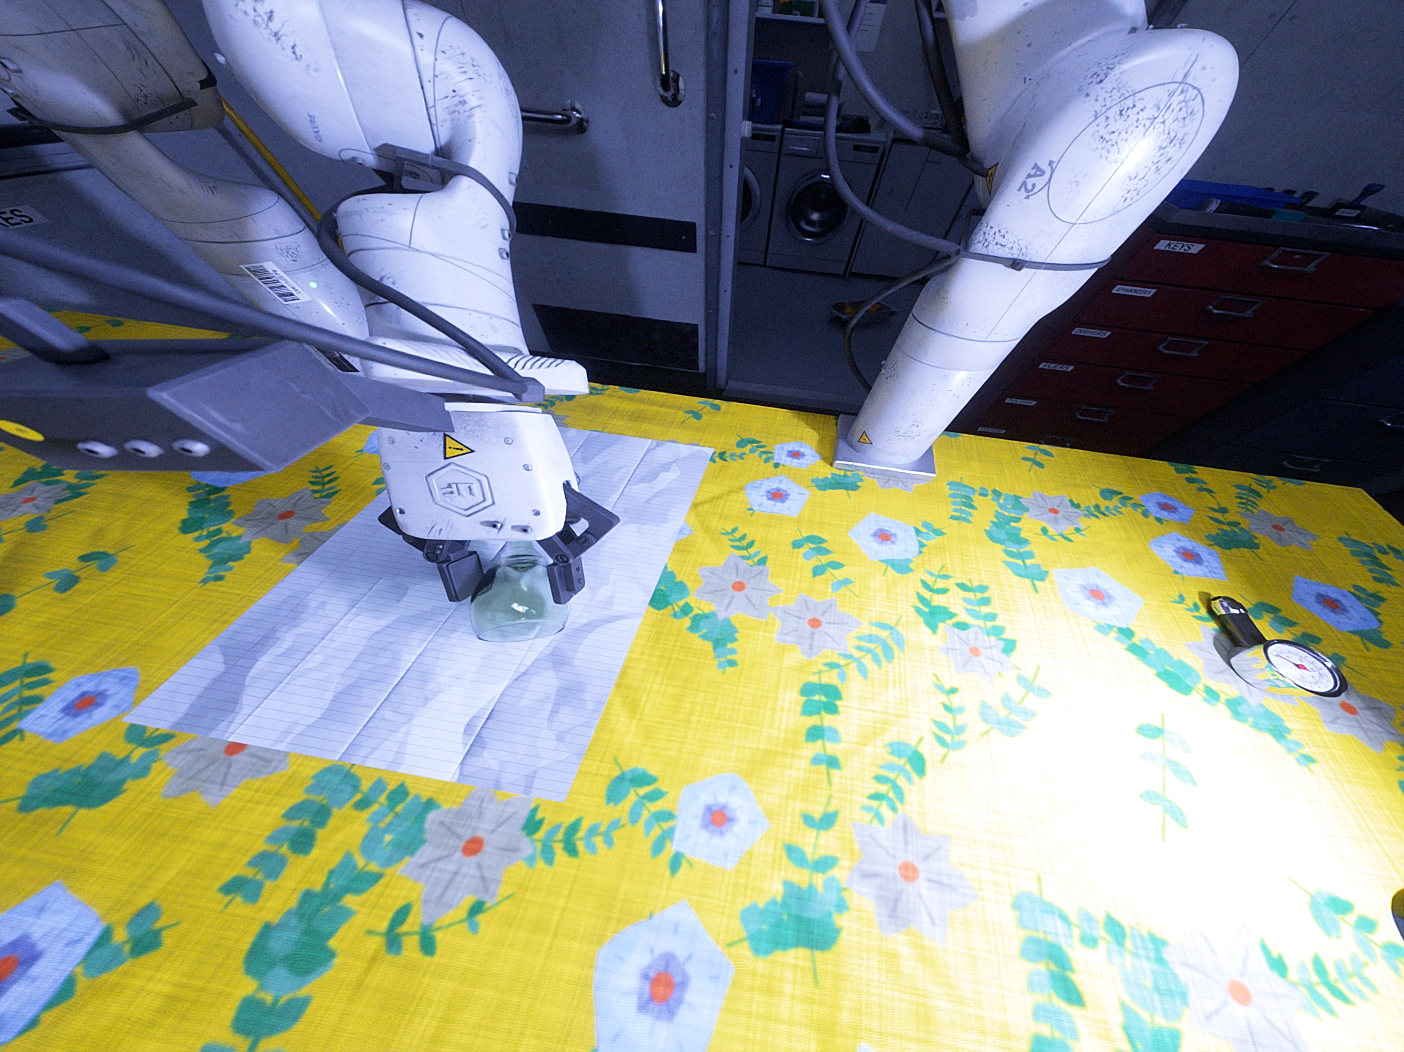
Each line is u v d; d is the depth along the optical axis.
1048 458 0.488
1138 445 1.391
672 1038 0.187
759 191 2.666
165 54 0.257
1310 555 0.412
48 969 0.188
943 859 0.235
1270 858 0.246
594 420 0.479
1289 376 1.079
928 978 0.204
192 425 0.097
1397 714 0.309
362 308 0.414
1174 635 0.342
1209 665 0.326
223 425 0.101
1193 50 0.167
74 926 0.197
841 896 0.222
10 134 0.656
